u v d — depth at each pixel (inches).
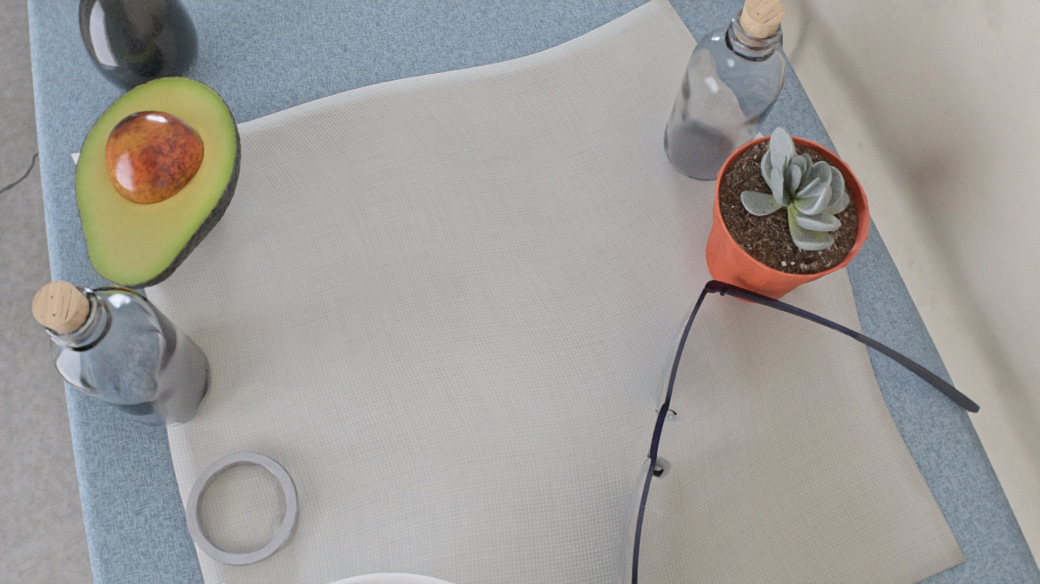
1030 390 13.90
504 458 13.12
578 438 13.27
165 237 12.85
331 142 15.11
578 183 14.96
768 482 13.08
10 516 45.26
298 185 14.77
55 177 14.75
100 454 12.94
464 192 14.82
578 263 14.39
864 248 14.68
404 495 12.86
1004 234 13.54
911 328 14.14
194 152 13.14
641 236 14.61
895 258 16.95
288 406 13.31
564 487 12.98
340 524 12.66
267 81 15.61
